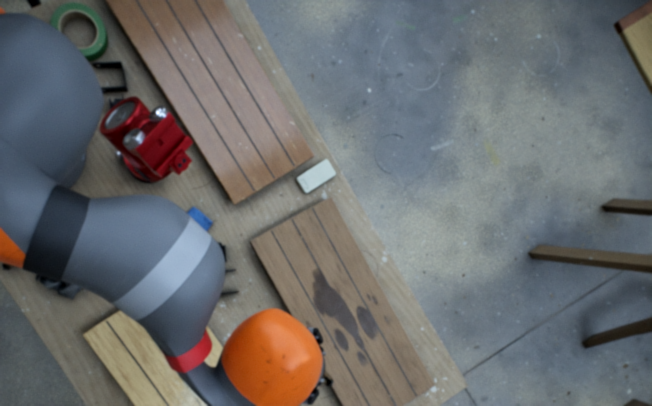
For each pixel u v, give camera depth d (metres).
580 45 2.200
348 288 1.207
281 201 1.219
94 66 1.139
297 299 1.184
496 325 2.122
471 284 2.106
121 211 0.495
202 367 0.605
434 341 1.284
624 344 2.219
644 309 2.237
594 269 2.202
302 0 1.996
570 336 2.178
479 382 2.105
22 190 0.455
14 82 0.426
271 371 0.560
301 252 1.187
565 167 2.185
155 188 1.168
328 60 2.011
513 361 2.132
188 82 1.147
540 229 2.162
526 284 2.148
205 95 1.154
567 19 2.190
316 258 1.194
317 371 0.603
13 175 0.447
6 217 0.452
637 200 2.114
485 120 2.125
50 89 0.441
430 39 2.087
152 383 1.123
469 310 2.102
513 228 2.142
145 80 1.168
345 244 1.207
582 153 2.198
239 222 1.201
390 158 2.051
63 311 1.129
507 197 2.139
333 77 2.014
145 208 0.507
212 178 1.191
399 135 2.058
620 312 2.219
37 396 1.806
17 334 1.798
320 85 2.004
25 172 0.453
